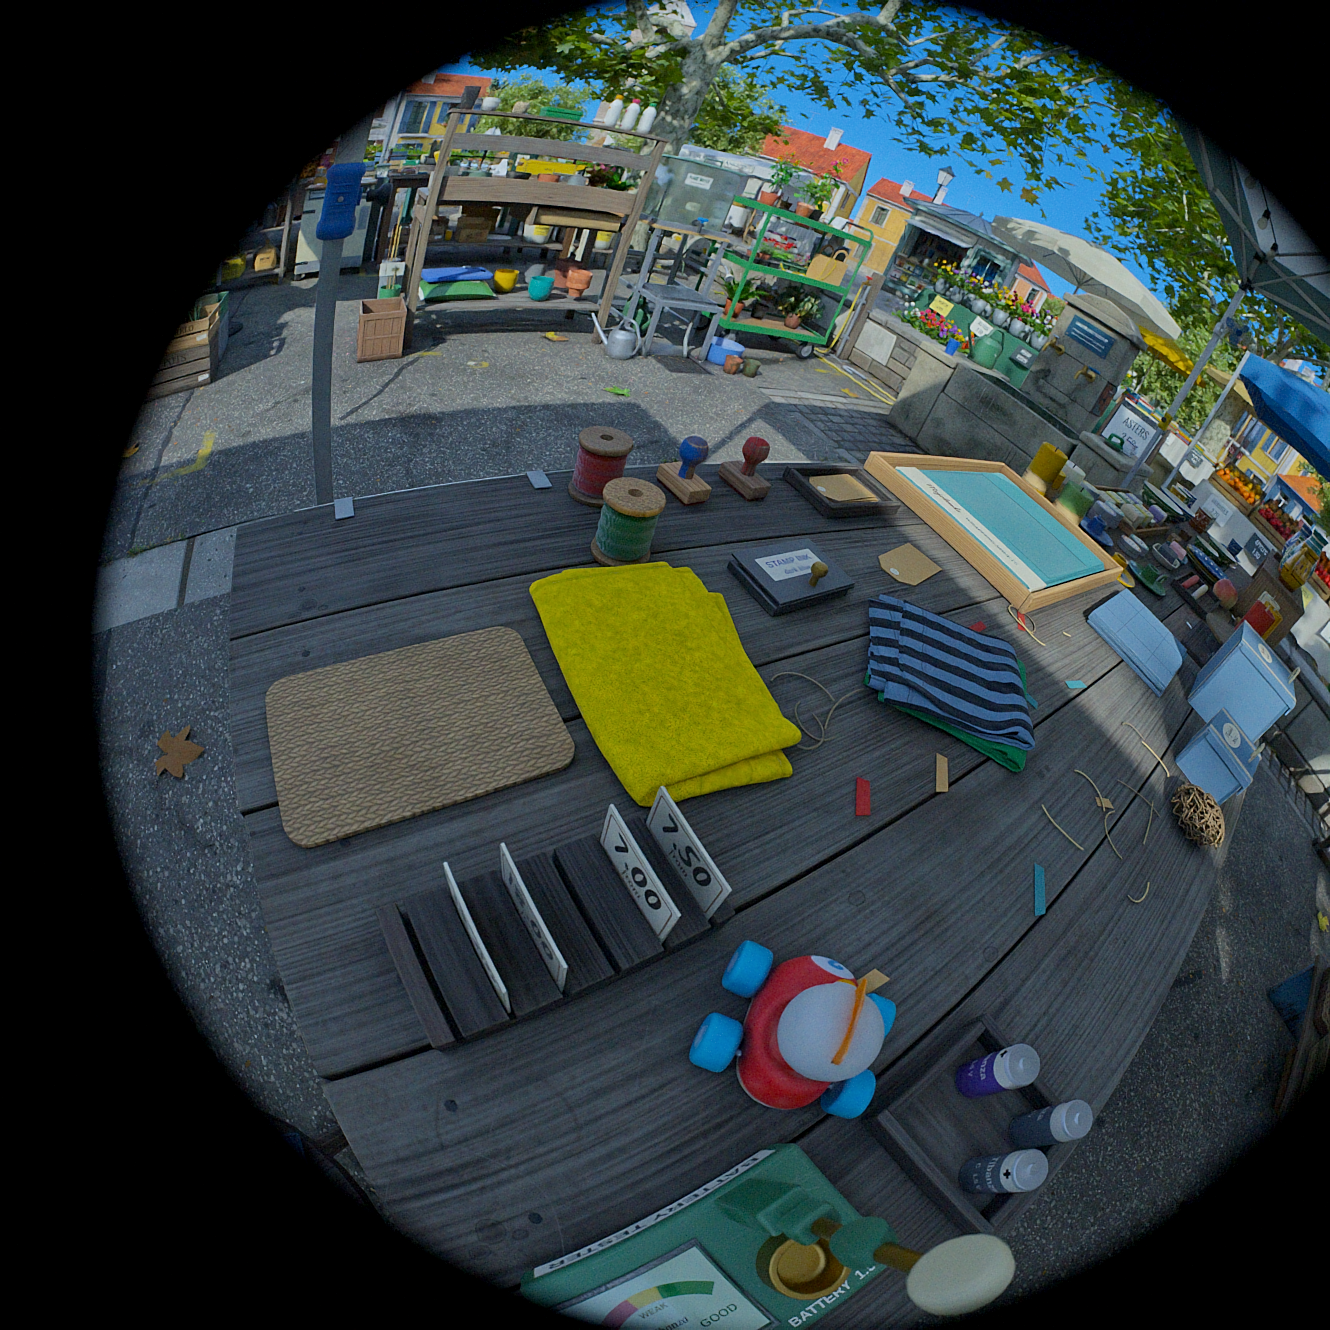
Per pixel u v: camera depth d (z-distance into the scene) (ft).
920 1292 0.252
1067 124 14.302
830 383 12.922
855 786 1.383
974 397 10.483
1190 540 6.038
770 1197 0.502
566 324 10.503
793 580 1.755
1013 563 2.476
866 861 1.244
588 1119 0.700
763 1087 0.753
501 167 11.233
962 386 10.604
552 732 1.168
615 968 0.859
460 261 12.727
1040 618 2.354
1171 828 1.715
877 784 1.411
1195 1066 3.745
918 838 1.336
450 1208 0.498
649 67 12.666
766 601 1.696
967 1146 0.809
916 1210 0.710
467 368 7.821
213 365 5.424
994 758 1.605
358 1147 0.500
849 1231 0.381
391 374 7.034
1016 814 1.503
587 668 1.249
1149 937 1.339
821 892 1.154
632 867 0.894
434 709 1.089
